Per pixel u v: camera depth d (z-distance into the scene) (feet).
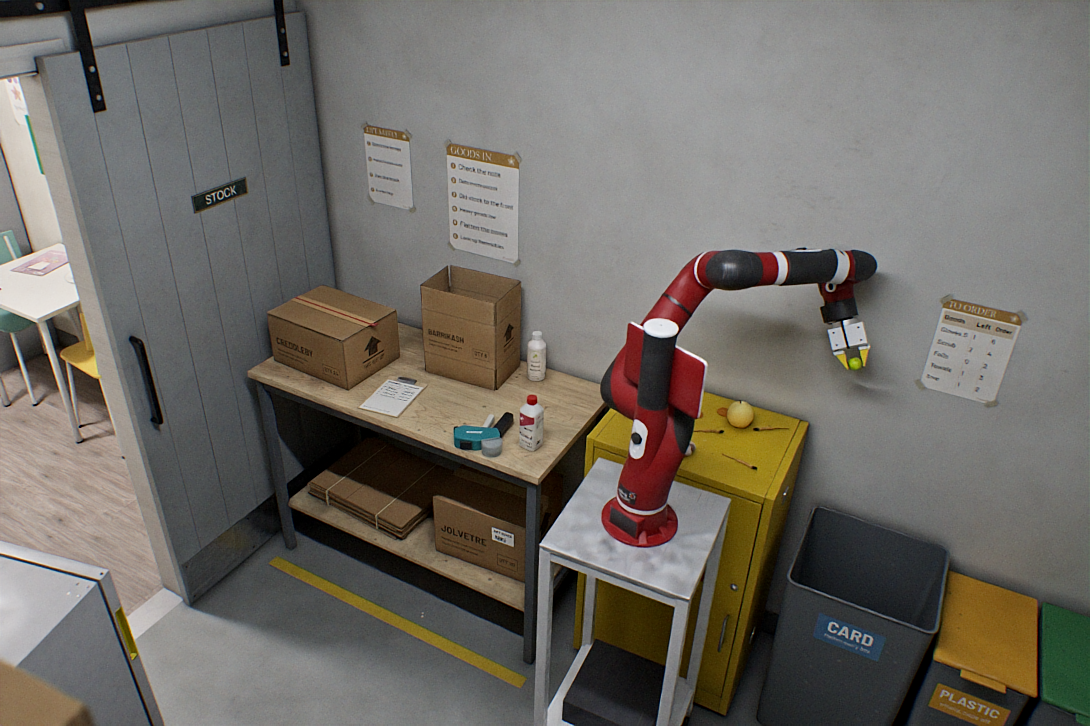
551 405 9.458
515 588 9.825
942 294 7.496
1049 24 6.195
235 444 10.430
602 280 9.245
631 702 8.230
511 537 9.614
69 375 13.217
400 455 11.614
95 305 8.459
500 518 9.592
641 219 8.668
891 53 6.830
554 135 8.736
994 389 7.631
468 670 9.764
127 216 8.182
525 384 9.838
